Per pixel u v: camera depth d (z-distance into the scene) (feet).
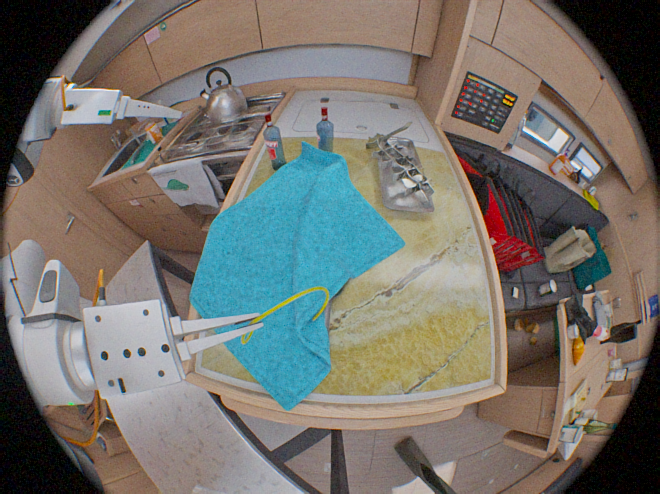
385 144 1.527
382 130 1.868
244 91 2.403
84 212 1.874
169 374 0.364
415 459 1.822
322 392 0.877
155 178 1.918
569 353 1.188
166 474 0.515
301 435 2.459
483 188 1.407
